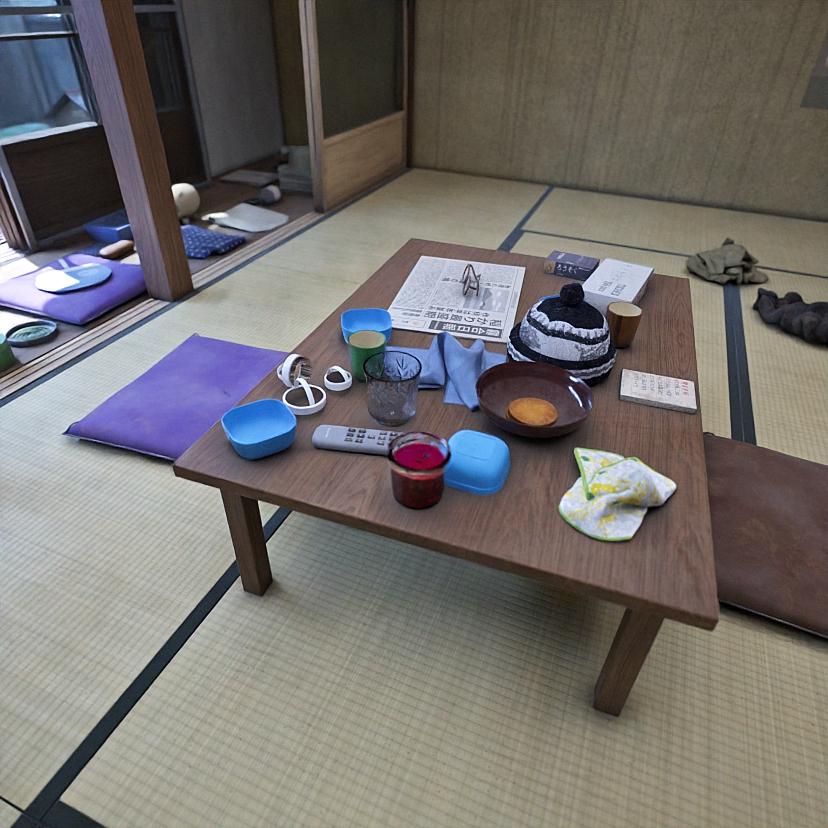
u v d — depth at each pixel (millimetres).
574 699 917
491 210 2960
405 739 861
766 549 1100
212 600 1046
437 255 1545
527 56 3071
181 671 937
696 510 801
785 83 2731
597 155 3199
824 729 889
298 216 2804
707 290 2218
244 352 1661
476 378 1014
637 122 3043
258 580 1027
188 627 1001
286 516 1218
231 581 1081
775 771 839
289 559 1126
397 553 1145
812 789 821
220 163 3361
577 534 759
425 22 3167
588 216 2922
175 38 2778
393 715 889
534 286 1399
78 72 2453
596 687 913
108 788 799
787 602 1012
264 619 1018
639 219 2904
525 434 873
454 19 3107
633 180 3198
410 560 1131
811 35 2607
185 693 908
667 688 935
